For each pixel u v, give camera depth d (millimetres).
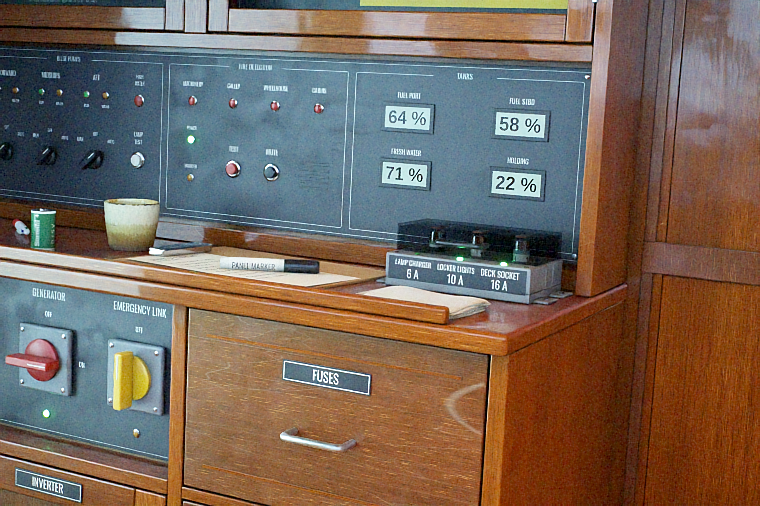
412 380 1344
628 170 1624
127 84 1904
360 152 1720
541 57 1530
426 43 1603
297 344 1411
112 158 1934
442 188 1666
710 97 1601
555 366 1433
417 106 1669
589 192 1518
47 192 2006
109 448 1634
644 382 1682
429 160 1671
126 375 1560
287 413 1427
